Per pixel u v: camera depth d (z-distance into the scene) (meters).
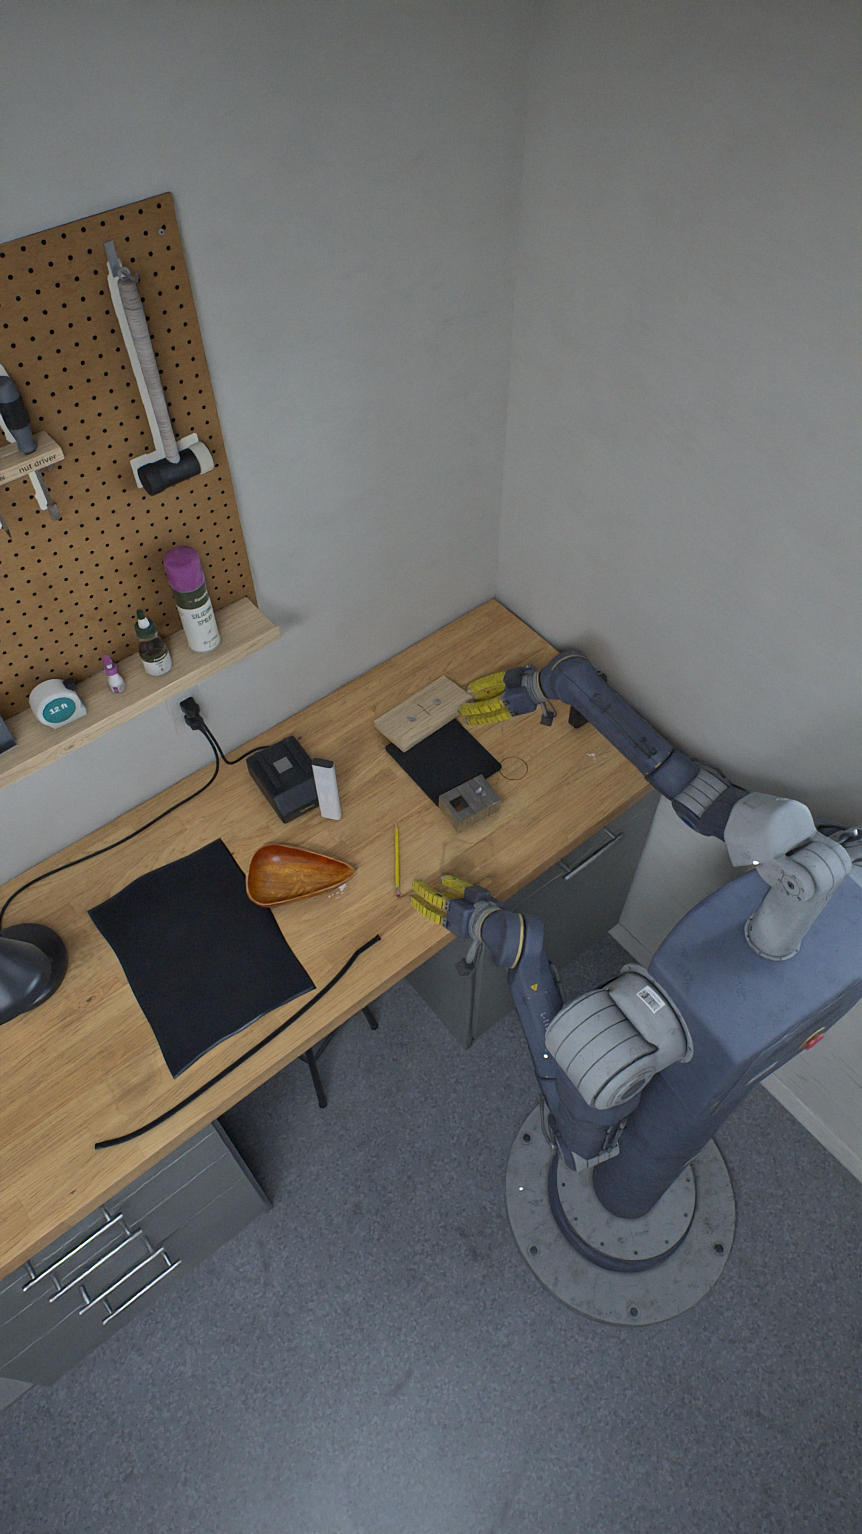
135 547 1.462
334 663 2.015
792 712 1.655
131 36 1.047
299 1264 2.174
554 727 1.984
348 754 1.943
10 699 1.494
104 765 1.759
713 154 1.237
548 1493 1.920
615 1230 2.086
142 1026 1.595
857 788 1.624
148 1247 1.737
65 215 1.120
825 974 1.145
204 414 1.390
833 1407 2.005
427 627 2.154
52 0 0.981
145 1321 2.108
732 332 1.354
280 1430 1.986
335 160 1.294
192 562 1.458
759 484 1.456
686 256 1.350
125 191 1.145
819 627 1.508
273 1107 2.389
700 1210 2.196
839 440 1.307
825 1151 2.318
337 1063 2.456
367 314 1.492
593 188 1.418
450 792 1.828
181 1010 1.610
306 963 1.662
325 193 1.315
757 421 1.399
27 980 1.251
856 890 1.215
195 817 1.851
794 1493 1.918
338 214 1.348
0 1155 1.471
